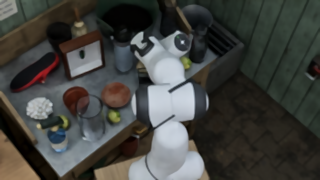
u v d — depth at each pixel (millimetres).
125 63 2034
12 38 2016
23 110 1981
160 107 1288
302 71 2665
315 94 2693
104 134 1938
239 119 2982
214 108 3017
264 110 3025
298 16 2433
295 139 2924
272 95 3034
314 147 2901
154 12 2216
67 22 2214
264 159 2842
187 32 2227
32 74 2011
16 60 2115
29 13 2020
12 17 1962
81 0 2176
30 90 2034
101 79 2081
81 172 1990
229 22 2936
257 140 2910
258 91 3102
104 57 2146
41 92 2032
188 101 1295
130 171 1528
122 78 2089
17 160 1817
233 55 2873
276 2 2500
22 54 2134
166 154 1330
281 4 2480
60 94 2030
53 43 2071
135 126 2075
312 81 2648
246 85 3123
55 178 2490
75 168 1882
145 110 1290
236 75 3162
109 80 2080
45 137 1918
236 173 2785
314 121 2848
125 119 1979
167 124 1316
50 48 2159
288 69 2751
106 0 2222
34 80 2005
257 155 2854
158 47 1497
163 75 1345
